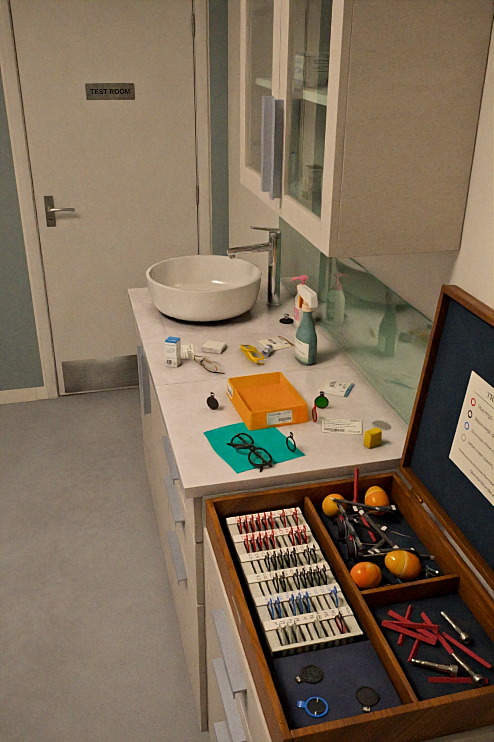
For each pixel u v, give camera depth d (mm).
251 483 1575
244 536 1503
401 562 1392
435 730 1111
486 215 1363
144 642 2305
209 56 3244
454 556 1388
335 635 1271
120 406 3718
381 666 1219
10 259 3422
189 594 1835
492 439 1324
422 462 1578
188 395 1918
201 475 1579
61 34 3063
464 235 1446
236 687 1259
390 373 1869
